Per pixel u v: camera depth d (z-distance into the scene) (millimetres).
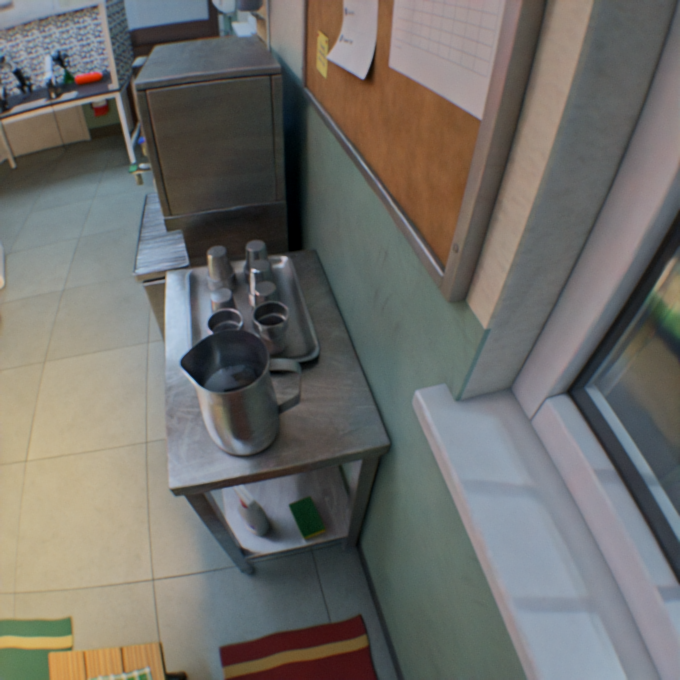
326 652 1122
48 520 1325
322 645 1135
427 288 499
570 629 309
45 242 2488
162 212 1019
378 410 799
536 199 286
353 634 1160
